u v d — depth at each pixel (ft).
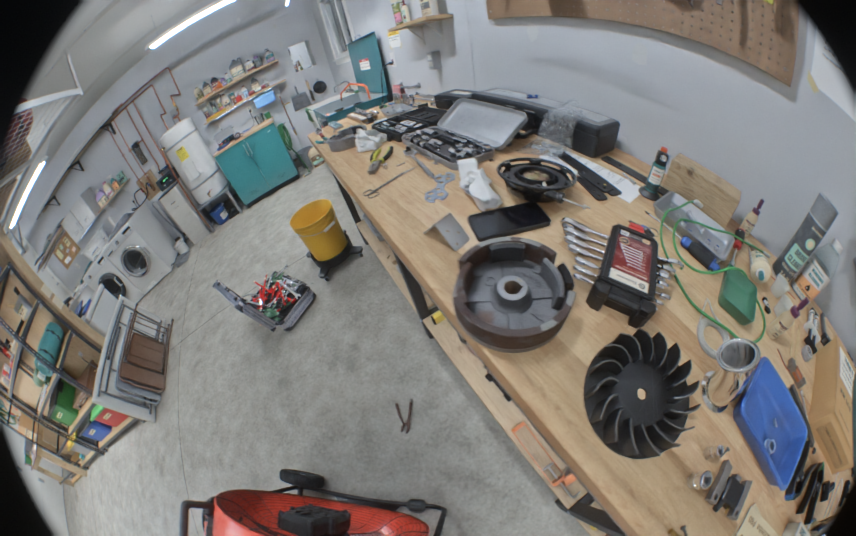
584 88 2.010
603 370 0.918
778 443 0.383
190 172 6.767
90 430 2.282
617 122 1.803
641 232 1.169
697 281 1.064
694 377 0.786
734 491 0.373
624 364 0.899
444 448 3.295
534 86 2.522
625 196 1.586
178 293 6.781
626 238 1.157
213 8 2.776
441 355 4.213
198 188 7.426
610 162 1.885
